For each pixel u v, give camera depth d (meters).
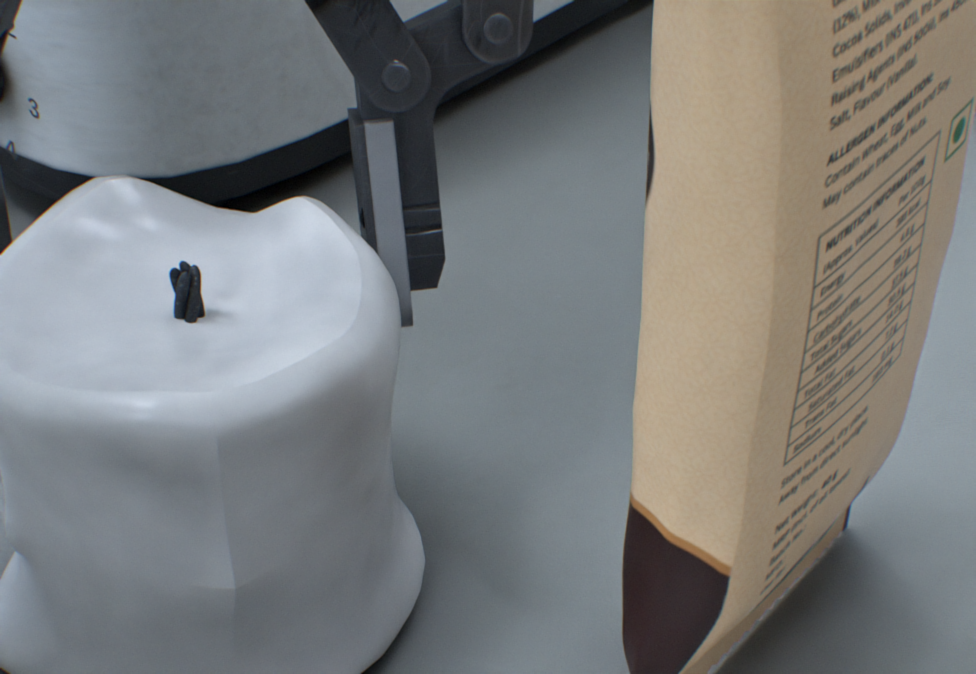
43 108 0.456
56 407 0.313
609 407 0.426
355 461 0.334
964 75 0.305
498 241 0.473
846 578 0.385
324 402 0.317
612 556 0.390
